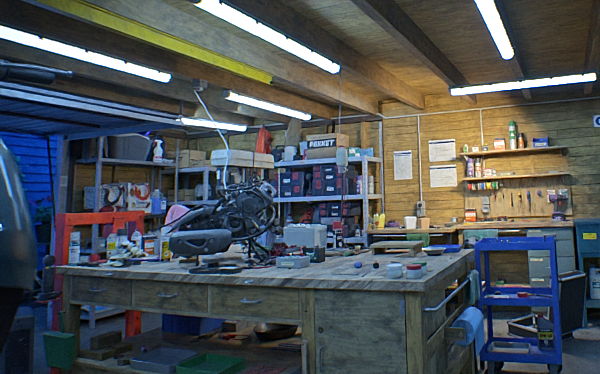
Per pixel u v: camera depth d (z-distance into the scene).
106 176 4.817
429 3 2.579
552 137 4.487
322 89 3.968
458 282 2.682
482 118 4.749
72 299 2.428
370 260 2.464
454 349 2.490
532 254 3.989
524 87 4.062
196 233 2.406
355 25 2.860
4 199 0.641
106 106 3.339
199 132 5.842
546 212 4.380
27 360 2.798
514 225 4.053
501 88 3.773
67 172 4.320
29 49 2.668
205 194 5.123
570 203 4.324
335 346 1.903
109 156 4.573
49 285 2.586
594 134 4.367
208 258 2.185
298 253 2.670
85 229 4.526
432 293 2.019
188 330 2.904
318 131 5.365
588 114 4.411
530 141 4.548
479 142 4.707
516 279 4.401
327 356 1.908
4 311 0.732
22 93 2.617
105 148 4.393
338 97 4.247
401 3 2.562
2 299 0.728
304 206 5.284
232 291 2.099
